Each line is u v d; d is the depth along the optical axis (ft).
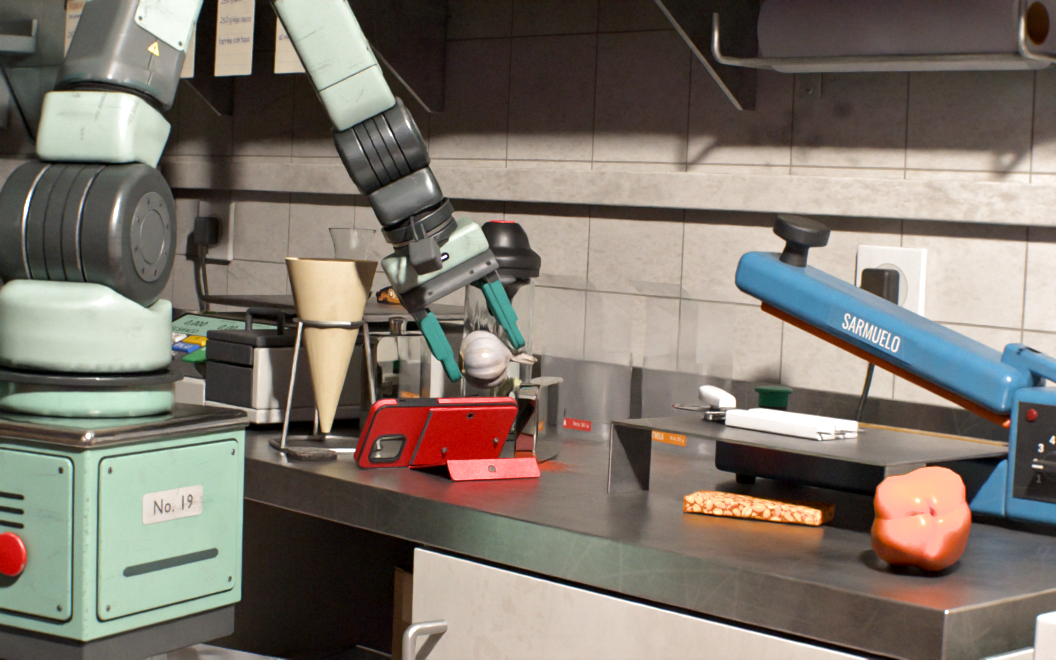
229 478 5.217
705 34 6.659
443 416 5.870
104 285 4.955
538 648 5.077
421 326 6.056
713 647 4.619
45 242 4.942
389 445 6.492
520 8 7.766
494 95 7.892
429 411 5.839
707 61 6.676
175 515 5.015
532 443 6.125
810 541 4.925
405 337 6.632
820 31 6.123
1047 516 5.083
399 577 6.455
